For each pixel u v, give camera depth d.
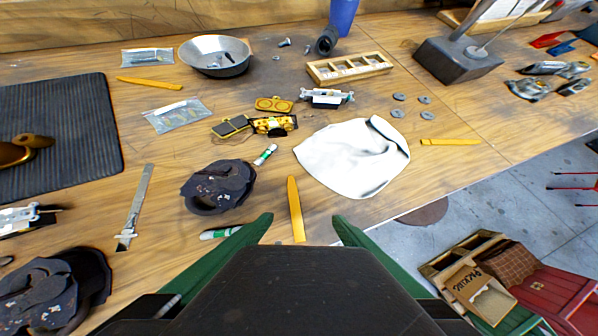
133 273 0.141
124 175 0.175
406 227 1.015
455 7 0.407
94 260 0.139
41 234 0.147
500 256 0.810
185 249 0.152
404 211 0.183
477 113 0.257
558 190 1.216
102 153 0.179
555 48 0.346
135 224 0.156
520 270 0.785
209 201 0.171
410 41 0.327
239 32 0.294
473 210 1.097
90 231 0.151
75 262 0.129
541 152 0.236
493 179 1.210
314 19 0.329
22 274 0.118
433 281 0.817
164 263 0.146
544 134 0.250
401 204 0.186
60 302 0.114
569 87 0.283
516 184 1.208
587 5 0.484
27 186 0.159
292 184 0.182
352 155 0.201
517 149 0.234
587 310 0.725
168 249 0.150
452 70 0.257
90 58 0.239
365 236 0.082
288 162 0.196
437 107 0.256
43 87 0.207
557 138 0.249
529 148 0.236
